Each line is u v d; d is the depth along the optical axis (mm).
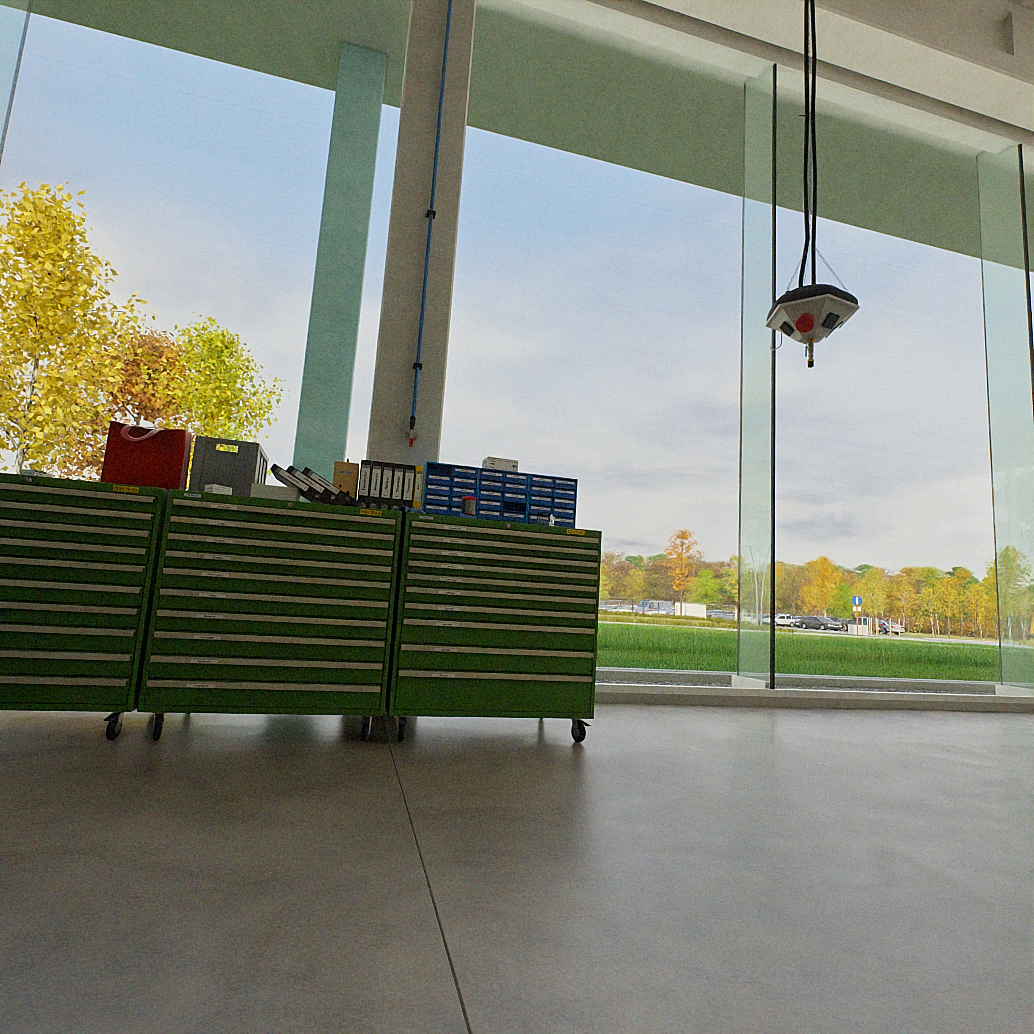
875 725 4356
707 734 3636
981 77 5908
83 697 2619
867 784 2717
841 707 5166
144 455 3038
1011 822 2296
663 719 4057
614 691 4660
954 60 5750
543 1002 1084
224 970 1118
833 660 12748
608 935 1321
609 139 7193
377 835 1792
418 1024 1008
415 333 4020
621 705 4544
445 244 4149
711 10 5420
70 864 1492
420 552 3033
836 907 1518
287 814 1914
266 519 2895
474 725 3472
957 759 3370
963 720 4876
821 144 7069
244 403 28250
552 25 5826
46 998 1014
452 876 1556
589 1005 1084
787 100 6500
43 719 2968
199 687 2709
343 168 5978
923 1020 1100
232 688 2743
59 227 19387
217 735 2867
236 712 2763
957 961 1304
